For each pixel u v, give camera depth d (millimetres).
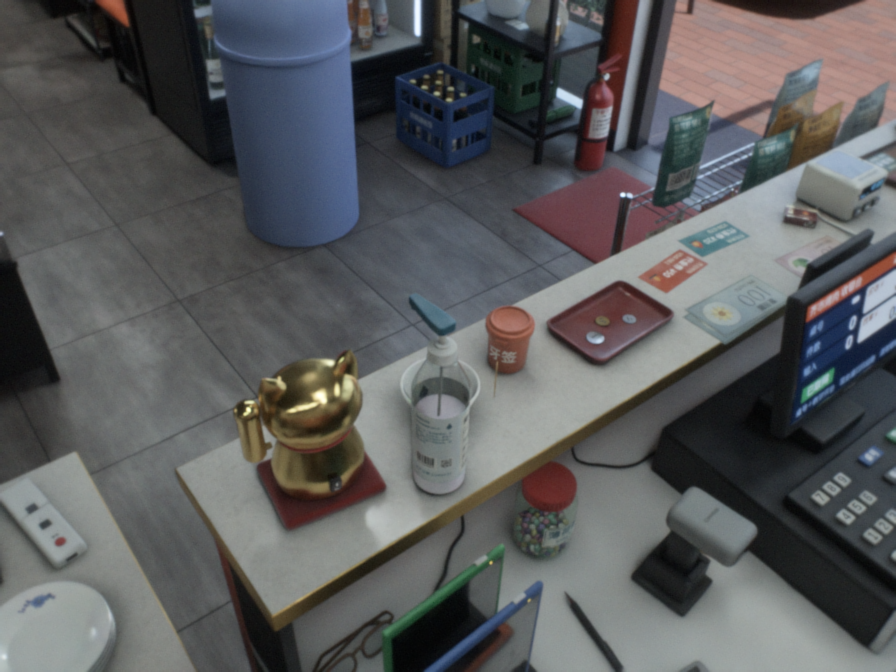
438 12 3947
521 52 3578
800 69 1776
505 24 3617
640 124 3733
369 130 3921
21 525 1091
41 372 2618
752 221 1394
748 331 1194
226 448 985
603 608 1145
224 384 2596
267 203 3063
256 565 864
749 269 1288
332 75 2809
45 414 2481
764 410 1283
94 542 1091
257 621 970
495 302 2943
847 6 5398
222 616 1992
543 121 3564
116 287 2958
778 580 1186
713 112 4162
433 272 3071
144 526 2184
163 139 3806
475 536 1231
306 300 2927
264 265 3080
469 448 994
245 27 2625
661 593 1152
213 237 3212
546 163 3717
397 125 3782
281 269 3063
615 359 1122
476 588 911
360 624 1119
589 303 1203
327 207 3103
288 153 2906
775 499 1171
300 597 837
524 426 1024
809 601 1161
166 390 2570
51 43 4628
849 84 4455
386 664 862
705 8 5306
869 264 1097
